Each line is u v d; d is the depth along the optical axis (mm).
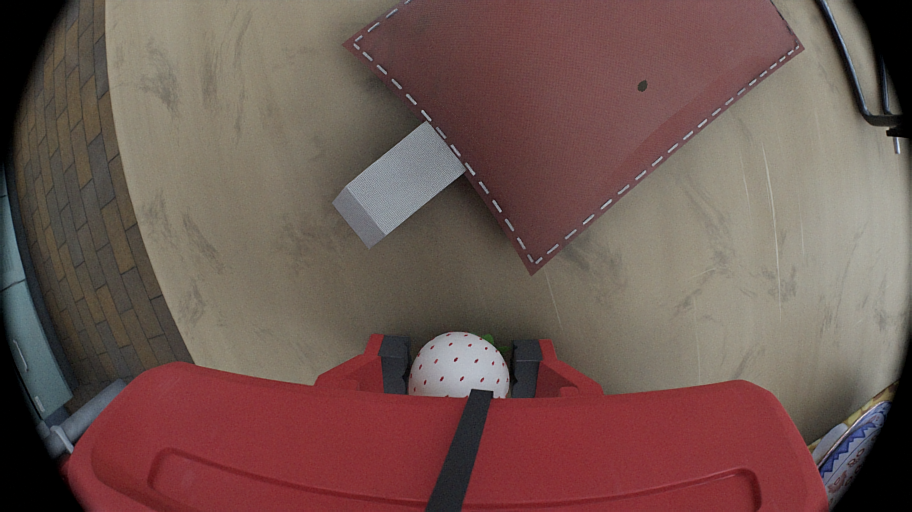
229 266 168
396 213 133
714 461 76
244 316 173
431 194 134
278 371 178
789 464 67
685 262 150
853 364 153
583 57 101
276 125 152
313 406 100
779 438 77
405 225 157
